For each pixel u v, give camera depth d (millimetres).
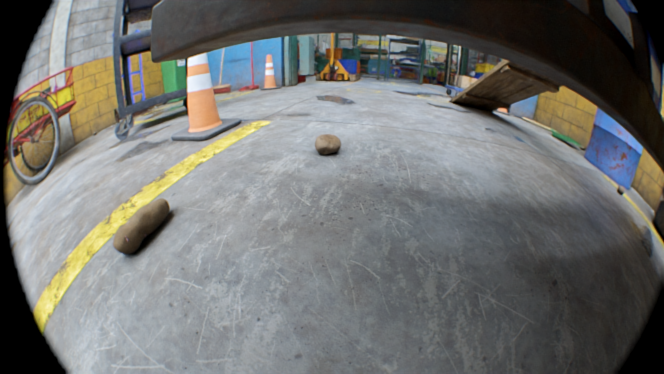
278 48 2370
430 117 1098
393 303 204
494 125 1155
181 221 296
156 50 121
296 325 177
